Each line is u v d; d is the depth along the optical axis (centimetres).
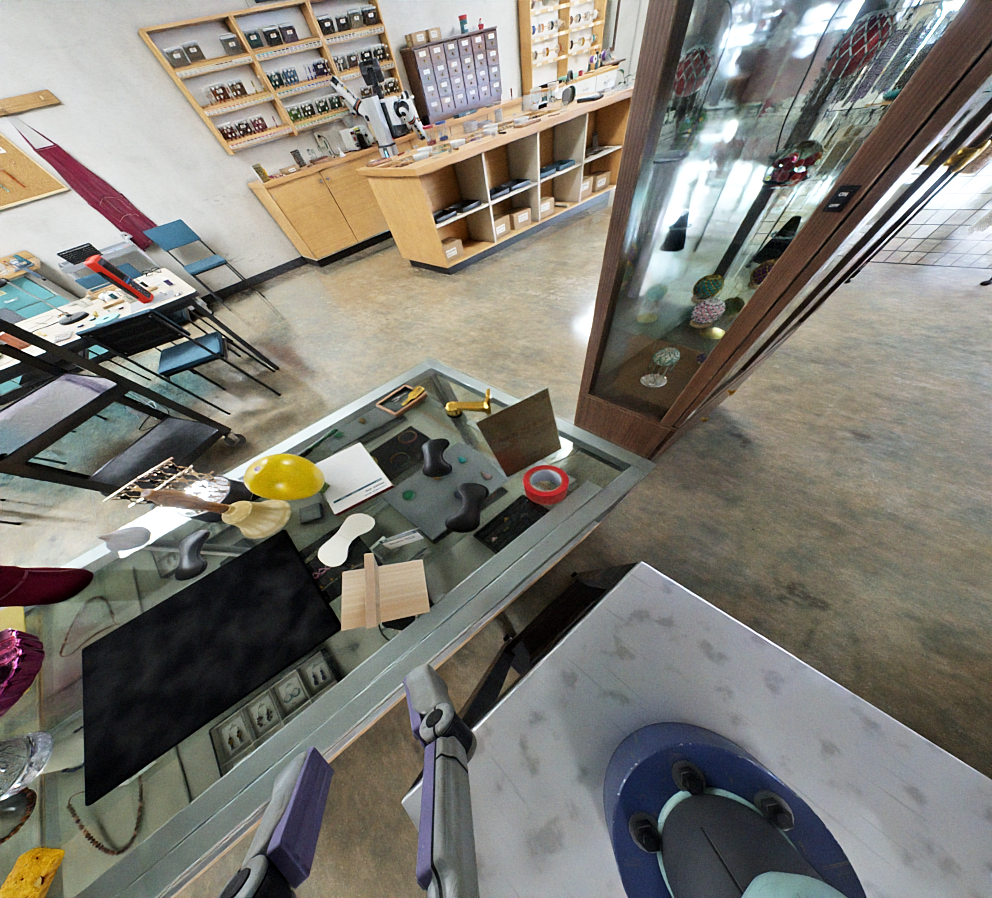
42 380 205.8
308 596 36.9
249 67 264.0
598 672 33.0
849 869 21.1
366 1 277.5
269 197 303.4
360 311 281.9
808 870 18.3
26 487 205.2
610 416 107.9
